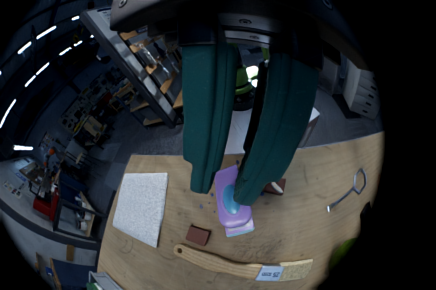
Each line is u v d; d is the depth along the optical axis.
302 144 0.402
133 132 2.419
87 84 4.925
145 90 1.313
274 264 0.052
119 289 0.066
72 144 3.071
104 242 0.178
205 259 0.097
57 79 3.179
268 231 0.093
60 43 2.578
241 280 0.059
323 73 0.629
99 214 1.226
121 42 0.955
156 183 0.214
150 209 0.184
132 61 1.126
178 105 1.448
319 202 0.067
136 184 0.236
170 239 0.145
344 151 0.062
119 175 1.787
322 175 0.083
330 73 0.499
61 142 3.671
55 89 3.190
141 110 1.818
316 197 0.075
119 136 2.708
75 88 4.184
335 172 0.066
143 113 1.882
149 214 0.178
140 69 1.241
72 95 4.171
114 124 3.535
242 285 0.051
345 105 0.441
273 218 0.101
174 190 0.203
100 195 1.729
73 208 1.506
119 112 4.084
